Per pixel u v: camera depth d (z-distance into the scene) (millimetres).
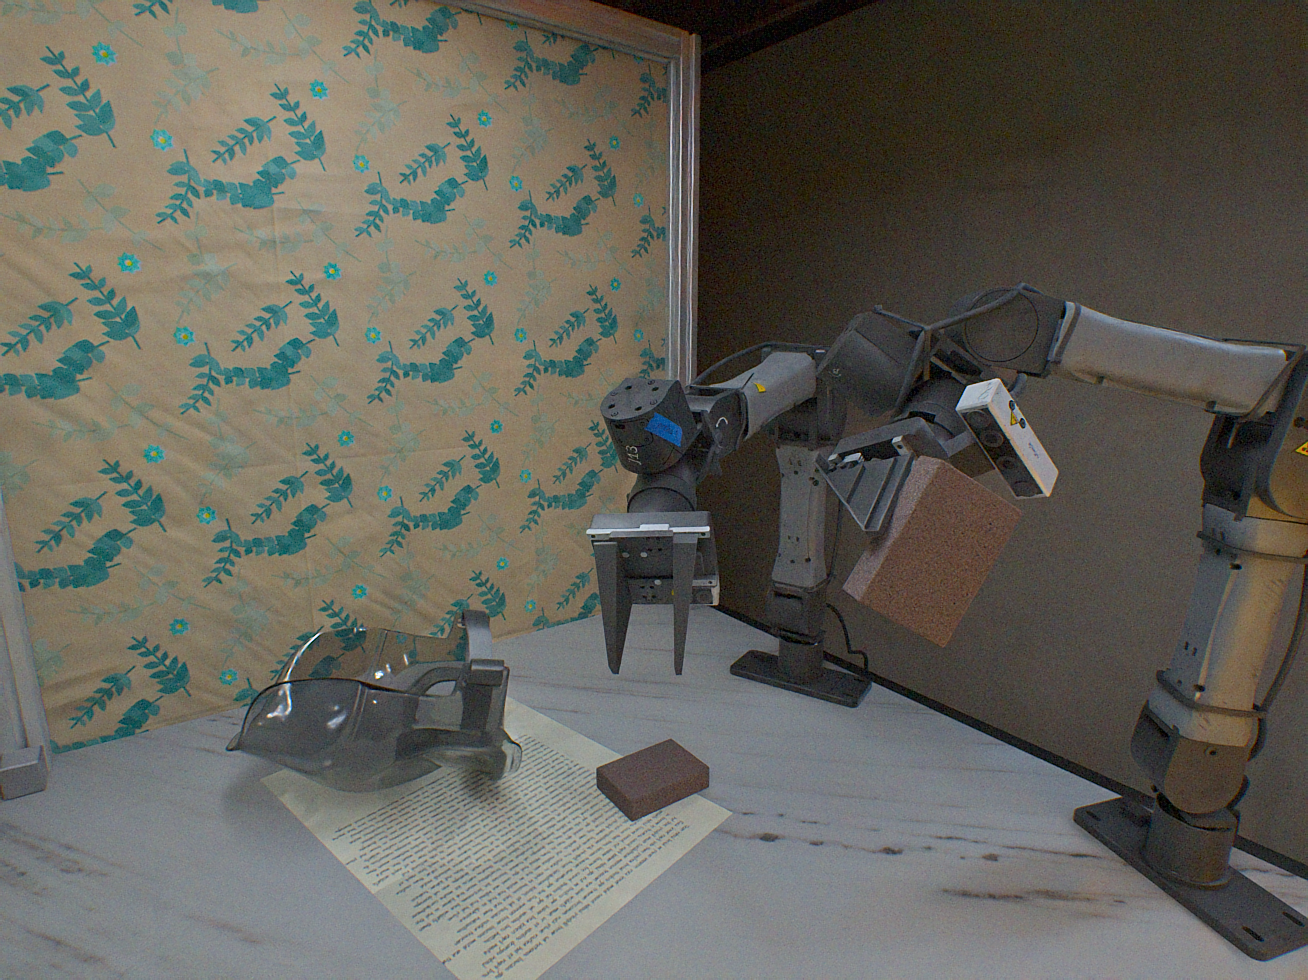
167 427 822
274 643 932
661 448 606
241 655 910
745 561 2743
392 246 936
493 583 1108
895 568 435
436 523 1037
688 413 630
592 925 582
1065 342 527
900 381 546
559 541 1167
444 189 963
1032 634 1877
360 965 541
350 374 933
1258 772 1506
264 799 737
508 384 1067
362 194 904
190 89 779
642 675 1019
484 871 641
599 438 1179
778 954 554
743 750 834
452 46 937
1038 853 663
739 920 588
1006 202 1792
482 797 745
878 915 592
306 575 942
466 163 975
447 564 1058
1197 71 1441
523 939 567
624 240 1143
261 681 930
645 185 1149
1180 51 1460
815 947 561
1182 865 607
